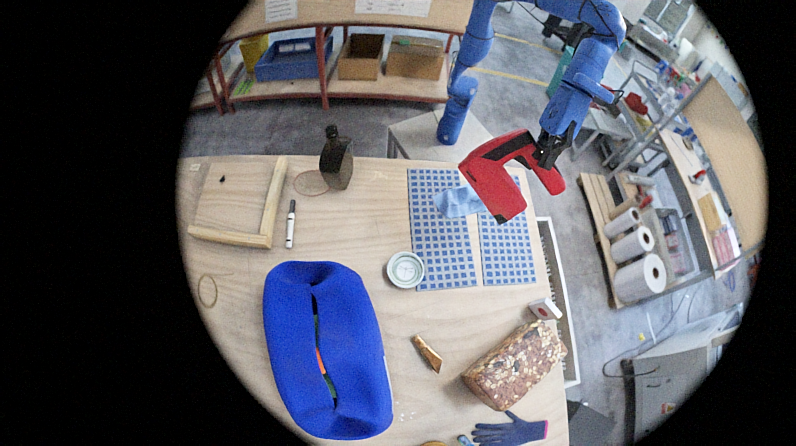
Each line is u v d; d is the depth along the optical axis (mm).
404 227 731
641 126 2047
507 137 517
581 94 445
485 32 652
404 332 591
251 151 1412
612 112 489
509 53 2904
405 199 773
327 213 680
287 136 1560
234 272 499
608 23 376
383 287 633
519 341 546
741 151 917
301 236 624
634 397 1272
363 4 1093
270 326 399
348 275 511
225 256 505
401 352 563
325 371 405
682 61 5826
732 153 992
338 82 1679
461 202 810
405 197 777
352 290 508
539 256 804
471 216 808
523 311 702
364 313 500
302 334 433
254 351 420
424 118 1182
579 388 1266
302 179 702
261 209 601
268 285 434
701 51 5327
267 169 661
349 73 1662
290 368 368
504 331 659
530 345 547
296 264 498
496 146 520
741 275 2481
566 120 463
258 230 571
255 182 628
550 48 3392
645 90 1789
